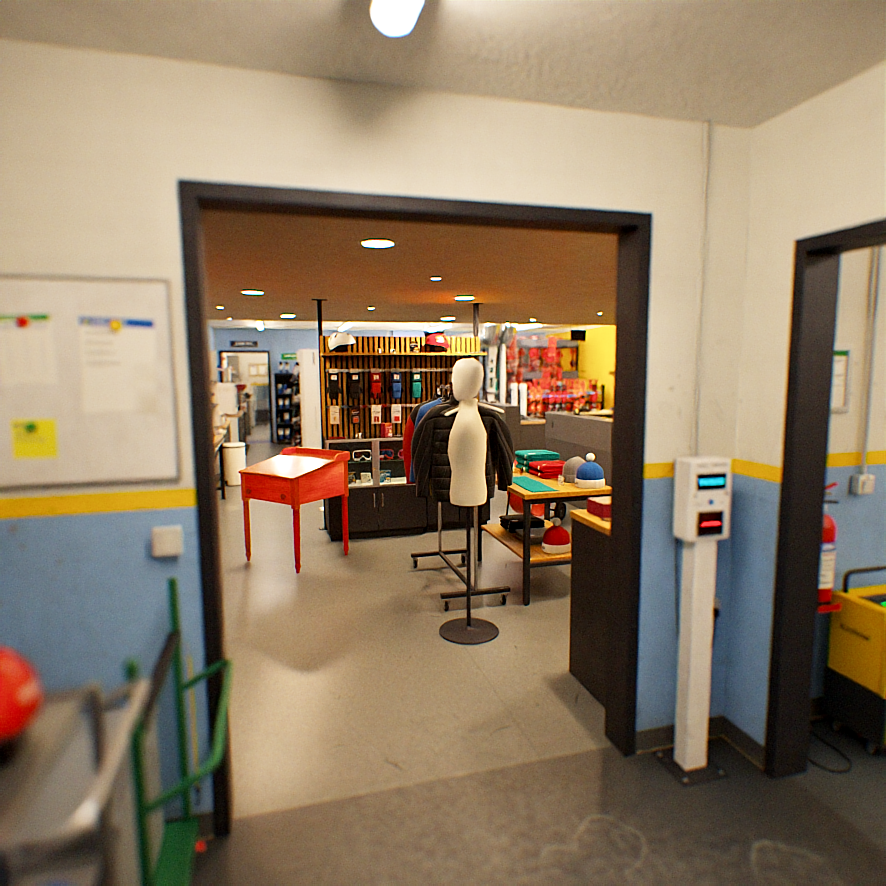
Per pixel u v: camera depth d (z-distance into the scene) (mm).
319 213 2121
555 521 4437
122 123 1843
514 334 11541
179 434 1982
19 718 1039
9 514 1880
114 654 2008
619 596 2587
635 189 2324
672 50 1824
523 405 11999
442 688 3167
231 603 4347
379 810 2292
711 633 2448
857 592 2685
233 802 2325
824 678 2763
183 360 1963
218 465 9172
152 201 1888
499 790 2397
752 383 2483
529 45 1791
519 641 3708
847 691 2651
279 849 2109
